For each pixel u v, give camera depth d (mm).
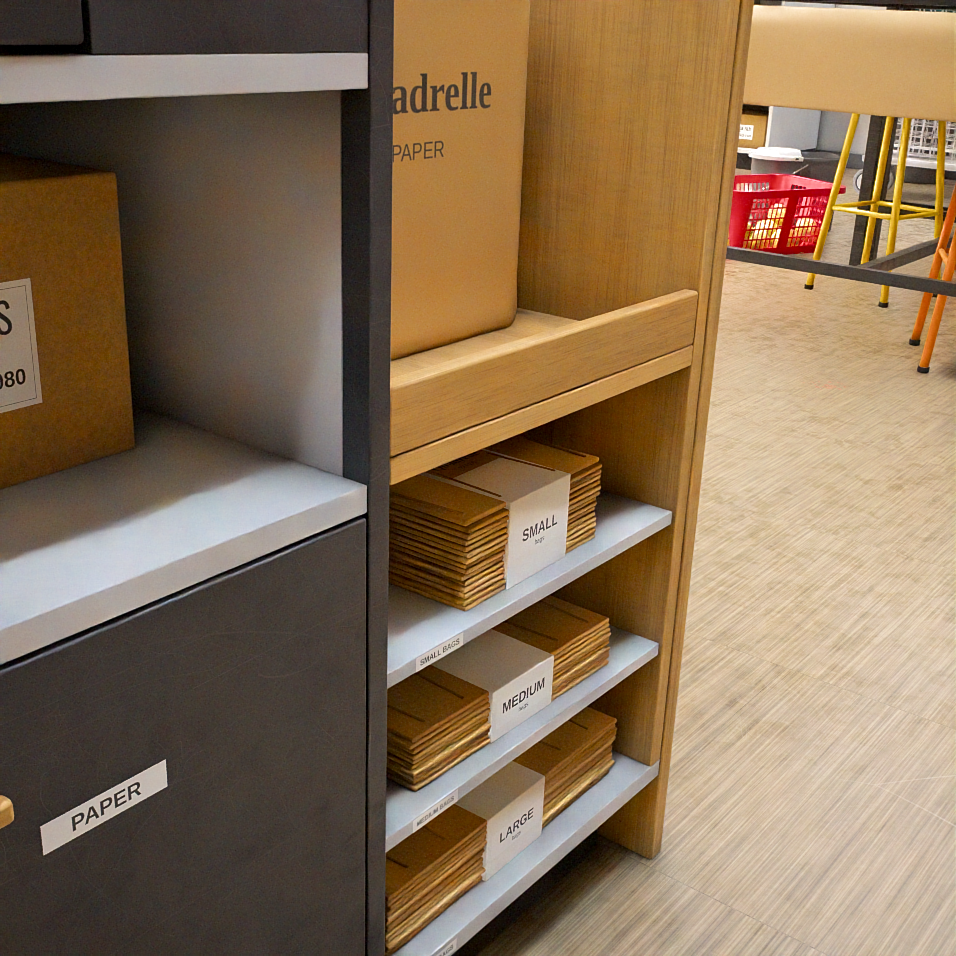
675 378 1032
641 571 1108
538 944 1104
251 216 726
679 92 960
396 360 935
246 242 734
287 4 588
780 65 2738
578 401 890
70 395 719
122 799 631
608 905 1156
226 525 665
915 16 2558
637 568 1110
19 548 628
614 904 1157
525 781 1032
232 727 685
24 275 675
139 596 609
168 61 544
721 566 1869
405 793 892
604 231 1036
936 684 1562
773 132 6396
